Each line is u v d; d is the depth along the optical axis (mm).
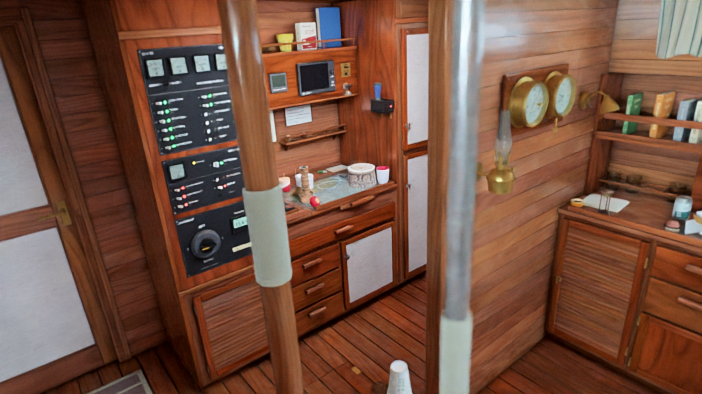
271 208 1200
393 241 3035
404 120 2800
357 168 2885
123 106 1981
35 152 2177
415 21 2654
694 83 2169
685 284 1963
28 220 2232
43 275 2347
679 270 1967
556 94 1871
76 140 2252
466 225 659
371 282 3009
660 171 2391
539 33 1828
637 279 2123
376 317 2978
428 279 1875
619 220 2115
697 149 2032
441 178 1659
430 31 1513
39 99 2107
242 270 2343
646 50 2152
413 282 3356
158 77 1848
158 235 2146
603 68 2273
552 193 2271
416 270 3284
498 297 2193
